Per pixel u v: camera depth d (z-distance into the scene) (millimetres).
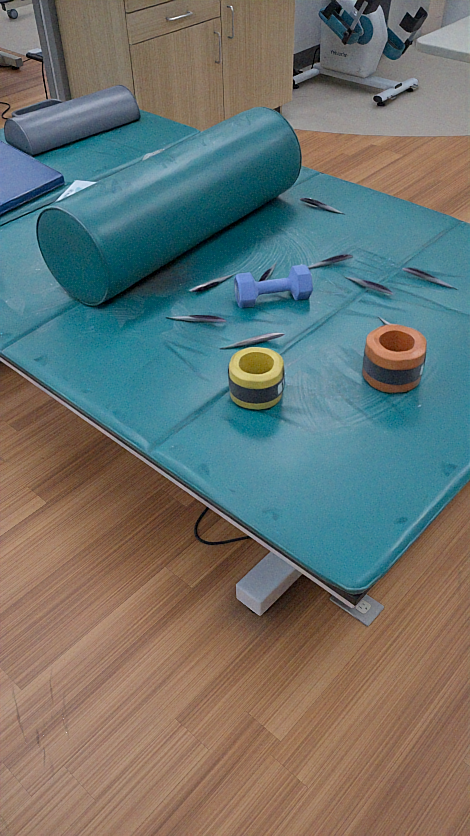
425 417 1439
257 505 1288
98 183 1693
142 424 1447
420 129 3901
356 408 1463
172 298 1766
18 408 2325
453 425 1421
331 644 1692
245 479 1333
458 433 1406
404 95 4278
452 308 1708
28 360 1614
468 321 1668
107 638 1717
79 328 1686
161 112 3325
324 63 4382
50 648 1702
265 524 1259
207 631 1724
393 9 4736
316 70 4462
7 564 1880
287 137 1976
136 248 1660
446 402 1470
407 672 1637
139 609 1773
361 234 1978
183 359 1591
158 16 3074
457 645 1682
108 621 1750
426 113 4065
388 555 1207
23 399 2357
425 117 4023
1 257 1931
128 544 1918
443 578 1817
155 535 1938
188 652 1686
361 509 1275
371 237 1964
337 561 1199
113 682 1636
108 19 3052
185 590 1809
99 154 2409
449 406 1461
